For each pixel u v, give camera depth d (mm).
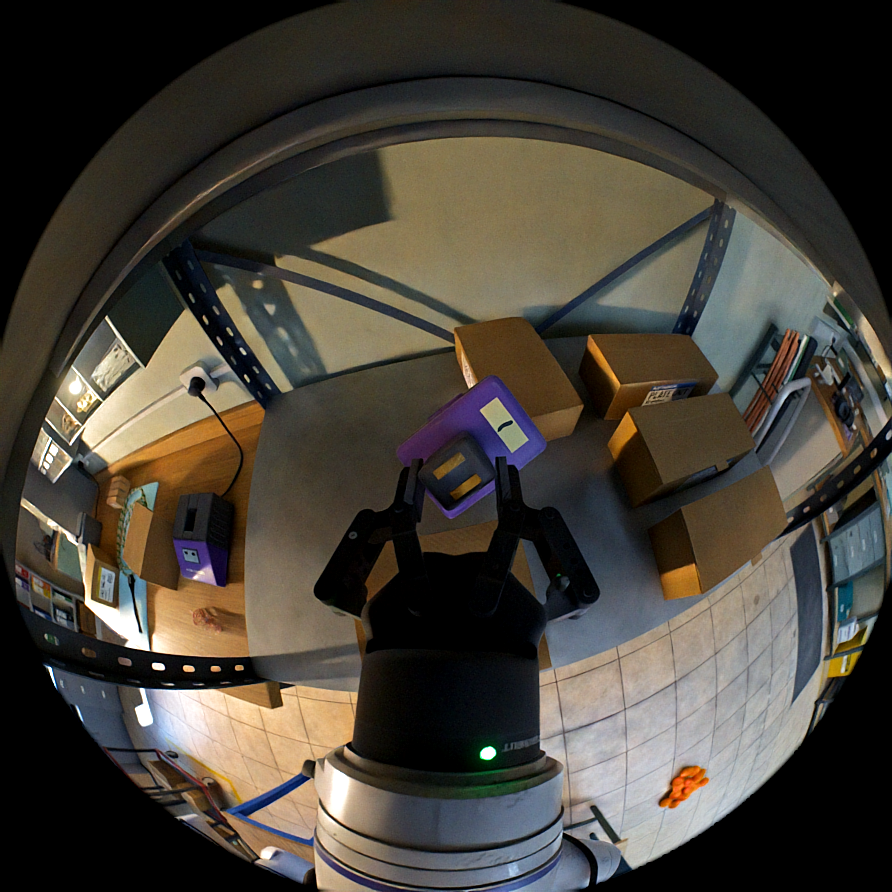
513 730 61
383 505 386
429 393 474
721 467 265
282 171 190
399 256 369
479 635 106
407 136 192
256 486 419
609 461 383
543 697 872
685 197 241
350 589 131
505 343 417
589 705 807
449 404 232
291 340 453
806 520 190
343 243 330
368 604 120
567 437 409
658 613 266
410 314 442
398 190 277
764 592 797
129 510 496
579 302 457
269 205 241
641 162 197
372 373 513
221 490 504
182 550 374
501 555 129
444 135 196
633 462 331
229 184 63
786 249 209
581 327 530
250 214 240
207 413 539
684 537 244
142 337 223
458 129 190
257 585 335
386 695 71
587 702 818
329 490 404
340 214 290
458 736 57
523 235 358
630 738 638
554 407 352
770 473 242
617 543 325
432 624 111
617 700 786
